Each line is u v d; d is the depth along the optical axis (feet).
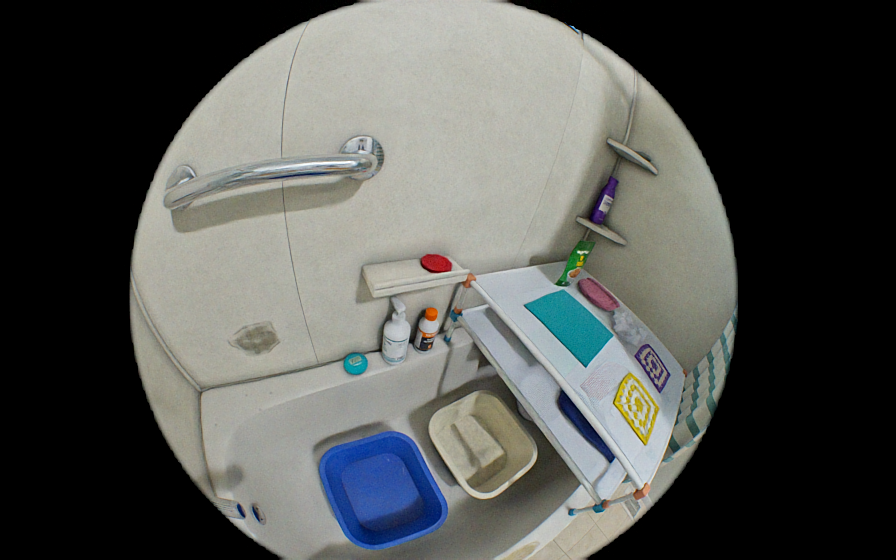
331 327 1.770
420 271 1.604
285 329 1.540
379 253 1.550
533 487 2.022
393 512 1.780
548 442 2.689
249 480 1.152
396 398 2.543
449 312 2.448
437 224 1.622
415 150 1.179
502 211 1.837
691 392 1.251
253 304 1.270
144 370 0.512
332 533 1.384
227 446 1.124
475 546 1.227
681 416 1.122
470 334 2.118
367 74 0.758
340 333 1.865
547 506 1.388
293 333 1.604
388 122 0.998
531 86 1.109
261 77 0.493
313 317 1.612
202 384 1.341
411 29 0.619
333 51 0.582
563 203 2.168
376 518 1.682
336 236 1.309
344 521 1.314
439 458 2.404
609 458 1.204
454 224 1.695
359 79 0.763
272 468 1.576
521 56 0.903
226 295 1.115
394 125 1.023
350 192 1.174
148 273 0.620
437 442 2.146
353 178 1.108
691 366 1.599
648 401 1.214
